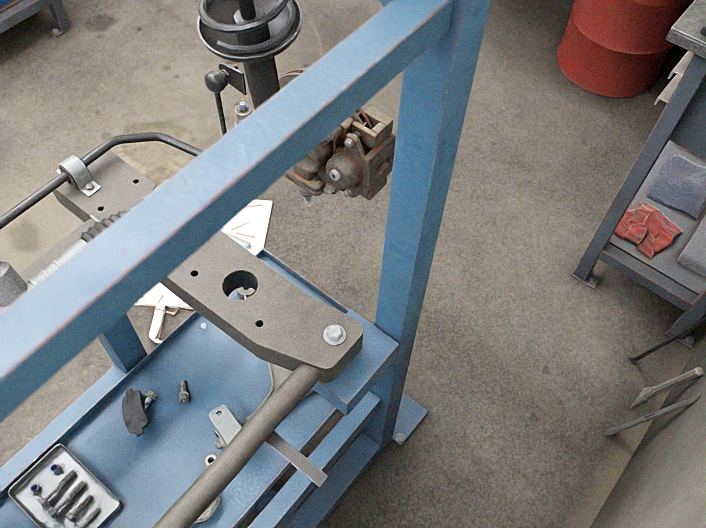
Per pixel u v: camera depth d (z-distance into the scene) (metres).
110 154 1.356
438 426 1.834
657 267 1.919
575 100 2.518
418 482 1.752
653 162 1.635
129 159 2.309
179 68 2.555
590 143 2.404
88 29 2.659
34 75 2.515
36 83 2.493
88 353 1.922
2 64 2.542
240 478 1.391
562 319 2.020
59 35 2.633
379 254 2.128
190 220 0.494
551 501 1.735
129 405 1.444
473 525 1.699
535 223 2.208
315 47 2.637
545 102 2.508
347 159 1.267
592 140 2.412
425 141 0.812
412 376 1.910
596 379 1.919
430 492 1.740
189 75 2.536
